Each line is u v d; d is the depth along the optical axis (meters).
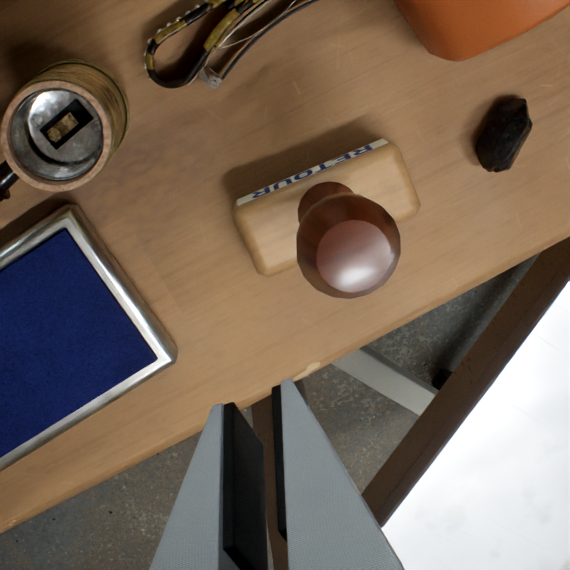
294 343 0.371
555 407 0.540
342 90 0.347
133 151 0.340
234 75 0.338
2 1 0.317
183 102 0.338
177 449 1.400
